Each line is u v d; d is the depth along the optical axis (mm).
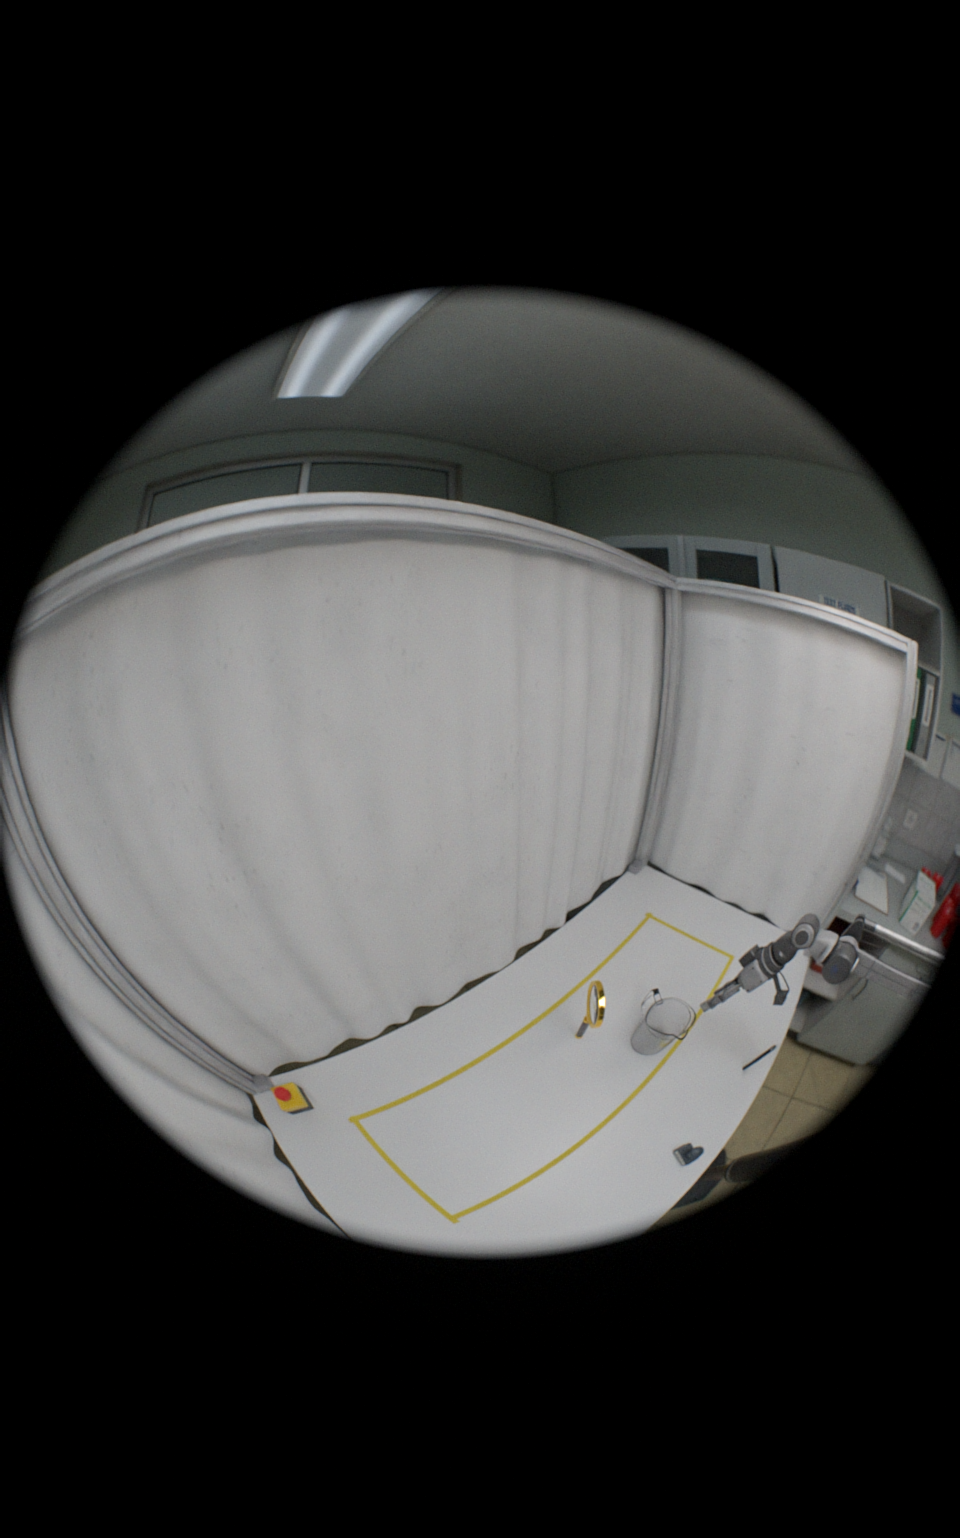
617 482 1338
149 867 274
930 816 447
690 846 1072
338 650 399
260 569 292
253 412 435
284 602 326
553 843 834
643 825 1159
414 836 550
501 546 483
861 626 388
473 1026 686
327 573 351
